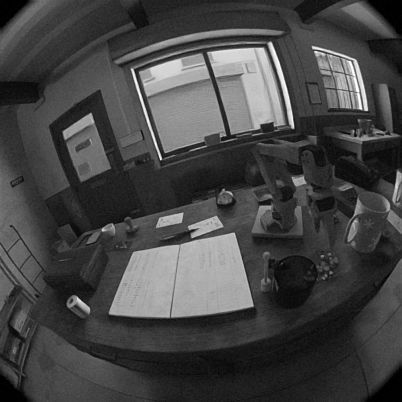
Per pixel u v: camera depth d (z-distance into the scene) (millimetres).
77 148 1765
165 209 2220
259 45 1371
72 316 298
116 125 1696
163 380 611
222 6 988
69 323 273
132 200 2142
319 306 206
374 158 1698
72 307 273
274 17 852
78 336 239
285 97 1667
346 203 369
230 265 366
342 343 454
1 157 1097
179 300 314
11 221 1262
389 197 317
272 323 220
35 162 1747
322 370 370
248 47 1404
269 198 565
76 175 1927
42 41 479
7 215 1199
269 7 916
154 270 411
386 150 1558
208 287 325
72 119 1579
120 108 1599
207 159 1948
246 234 464
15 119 1280
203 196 1908
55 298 362
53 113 1479
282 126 1821
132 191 2068
